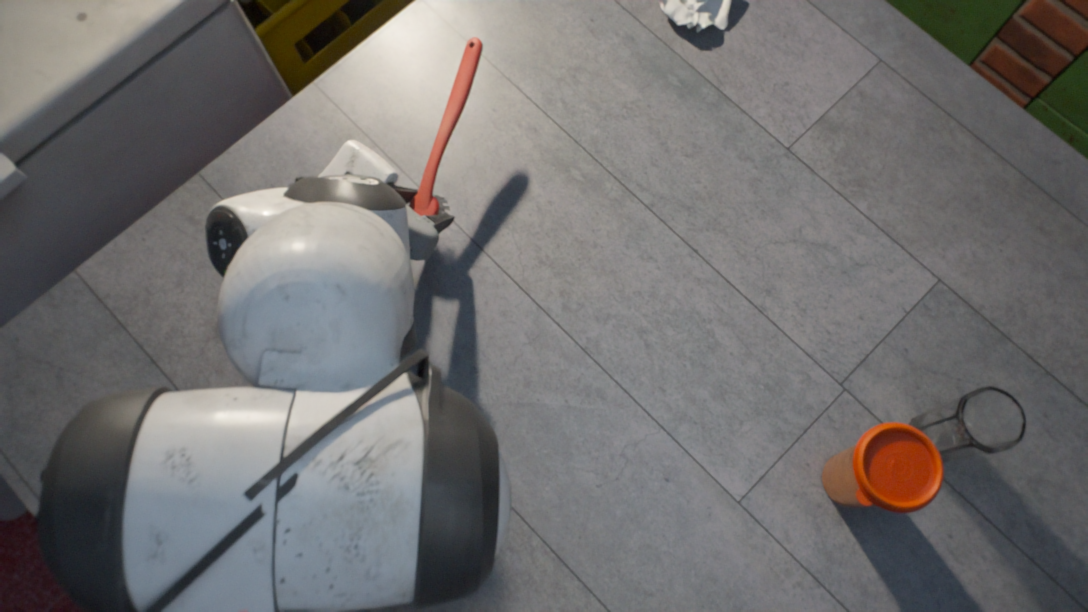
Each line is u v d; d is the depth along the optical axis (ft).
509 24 3.848
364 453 1.239
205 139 4.177
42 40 3.382
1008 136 3.697
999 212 3.594
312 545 1.192
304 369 1.340
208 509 1.162
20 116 3.292
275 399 1.284
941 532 3.216
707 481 3.266
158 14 3.429
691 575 3.167
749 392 3.367
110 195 3.960
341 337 1.360
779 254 3.535
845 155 3.668
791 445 3.308
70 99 3.381
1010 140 3.692
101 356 3.396
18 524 5.580
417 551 1.237
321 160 3.648
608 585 3.155
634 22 3.854
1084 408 3.356
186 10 3.497
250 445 1.202
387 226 1.733
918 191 3.621
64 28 3.398
